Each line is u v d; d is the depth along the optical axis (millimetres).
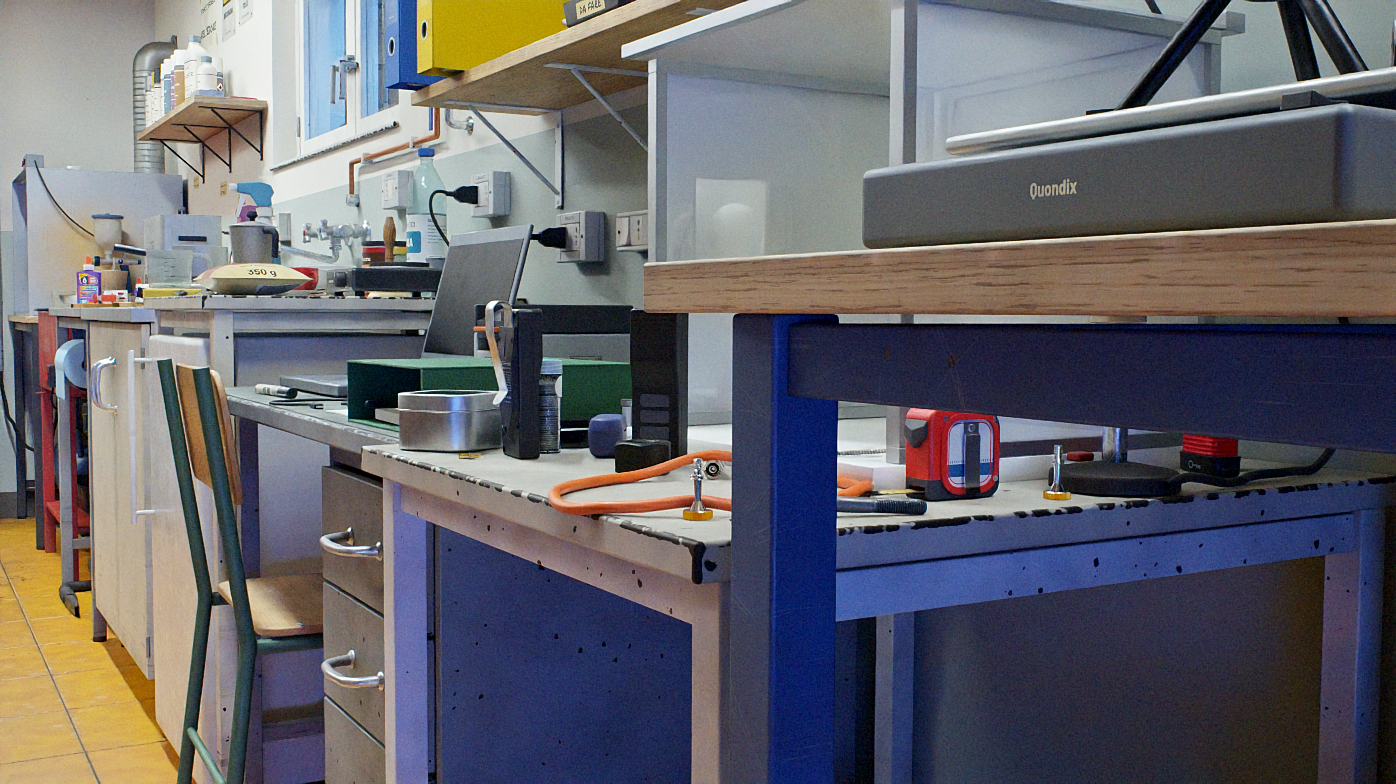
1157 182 547
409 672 1281
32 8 5717
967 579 870
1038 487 999
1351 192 479
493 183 2602
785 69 1324
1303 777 1170
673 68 1277
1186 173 535
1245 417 443
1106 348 493
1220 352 450
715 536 773
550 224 2466
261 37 4296
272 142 4205
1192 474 962
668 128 1285
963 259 486
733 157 1323
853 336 622
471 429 1223
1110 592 1352
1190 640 1270
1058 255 447
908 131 966
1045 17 1027
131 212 5268
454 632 1395
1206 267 397
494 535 1070
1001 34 1015
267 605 1988
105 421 3331
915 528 831
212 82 4326
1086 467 975
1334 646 1089
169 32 5661
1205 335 456
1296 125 492
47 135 5771
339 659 1587
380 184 3301
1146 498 942
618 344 1928
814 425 679
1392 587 1097
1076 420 506
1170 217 542
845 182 1392
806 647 683
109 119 5890
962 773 1547
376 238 3338
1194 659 1267
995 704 1498
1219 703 1244
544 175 2483
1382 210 488
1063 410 512
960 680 1547
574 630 1464
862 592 828
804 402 675
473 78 2117
